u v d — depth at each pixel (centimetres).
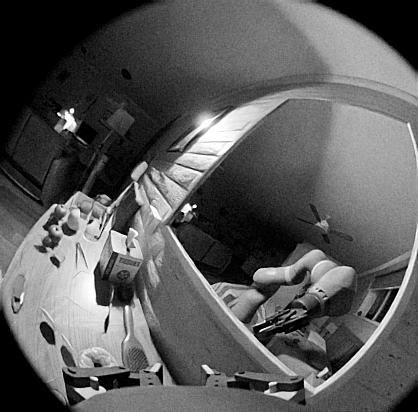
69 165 81.2
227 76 82.5
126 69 82.6
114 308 24.7
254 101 62.7
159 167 87.0
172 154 84.1
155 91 149.9
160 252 40.5
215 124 69.9
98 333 14.9
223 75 82.7
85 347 9.3
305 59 33.5
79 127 146.5
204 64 72.6
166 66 82.1
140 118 272.2
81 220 36.1
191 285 29.2
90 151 201.8
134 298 34.0
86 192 130.0
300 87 48.6
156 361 19.9
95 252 33.6
